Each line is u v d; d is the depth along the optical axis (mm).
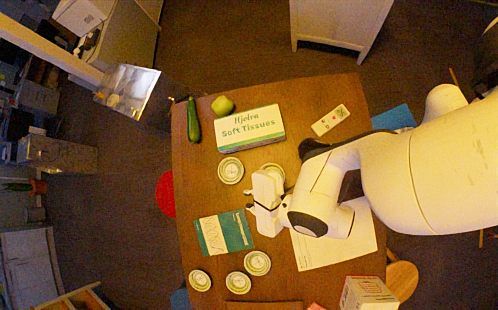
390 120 650
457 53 1175
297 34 1251
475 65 101
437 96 308
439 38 1231
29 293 1196
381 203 157
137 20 1417
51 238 1849
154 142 1636
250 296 620
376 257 555
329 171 358
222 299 636
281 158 664
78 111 1999
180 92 882
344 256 579
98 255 1646
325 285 577
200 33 1711
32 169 1974
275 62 1509
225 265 652
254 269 622
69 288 1732
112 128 1784
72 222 1796
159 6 1783
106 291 1579
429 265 1056
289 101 684
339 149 312
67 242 1796
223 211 679
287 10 1563
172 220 1508
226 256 656
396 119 645
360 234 579
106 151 1763
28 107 1648
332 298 563
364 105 630
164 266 1473
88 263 1673
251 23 1612
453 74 1175
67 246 1791
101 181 1733
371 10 817
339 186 364
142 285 1495
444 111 295
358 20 932
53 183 1984
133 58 1414
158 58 1776
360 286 475
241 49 1588
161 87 750
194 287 640
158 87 733
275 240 632
